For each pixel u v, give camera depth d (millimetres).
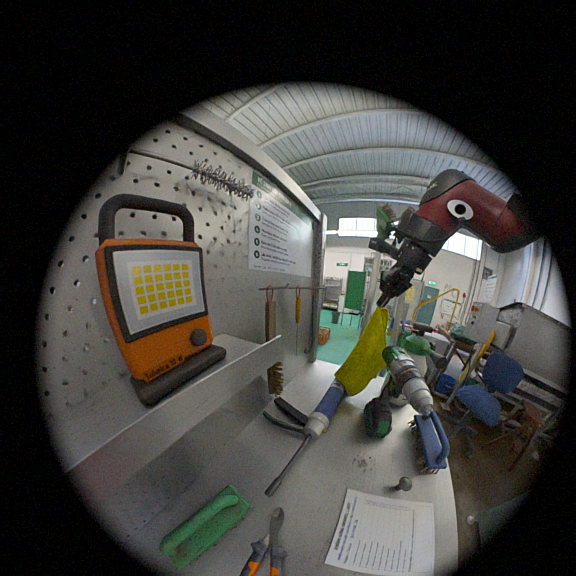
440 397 1476
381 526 124
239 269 210
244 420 322
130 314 52
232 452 263
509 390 510
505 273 2218
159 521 82
